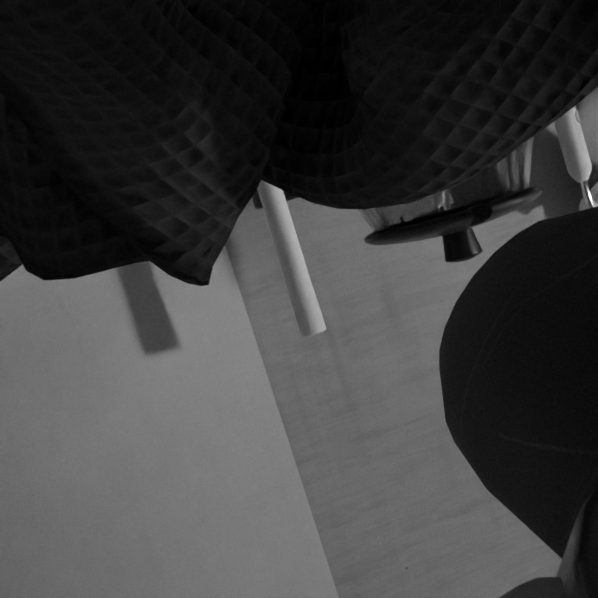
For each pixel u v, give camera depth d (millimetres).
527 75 337
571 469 73
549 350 74
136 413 836
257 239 871
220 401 858
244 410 864
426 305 919
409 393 912
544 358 75
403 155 348
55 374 816
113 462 829
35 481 810
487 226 940
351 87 335
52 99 315
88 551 822
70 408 819
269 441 870
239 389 863
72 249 367
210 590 852
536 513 77
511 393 76
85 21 281
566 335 74
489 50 328
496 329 77
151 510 838
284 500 873
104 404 828
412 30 311
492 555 935
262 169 366
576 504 74
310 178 376
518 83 338
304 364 882
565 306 75
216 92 329
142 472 836
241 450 863
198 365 852
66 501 817
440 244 924
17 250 372
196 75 322
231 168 348
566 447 73
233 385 861
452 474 924
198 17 318
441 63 326
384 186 359
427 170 354
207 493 853
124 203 343
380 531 901
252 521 864
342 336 893
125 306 834
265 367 871
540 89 341
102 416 827
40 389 812
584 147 794
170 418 844
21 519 806
